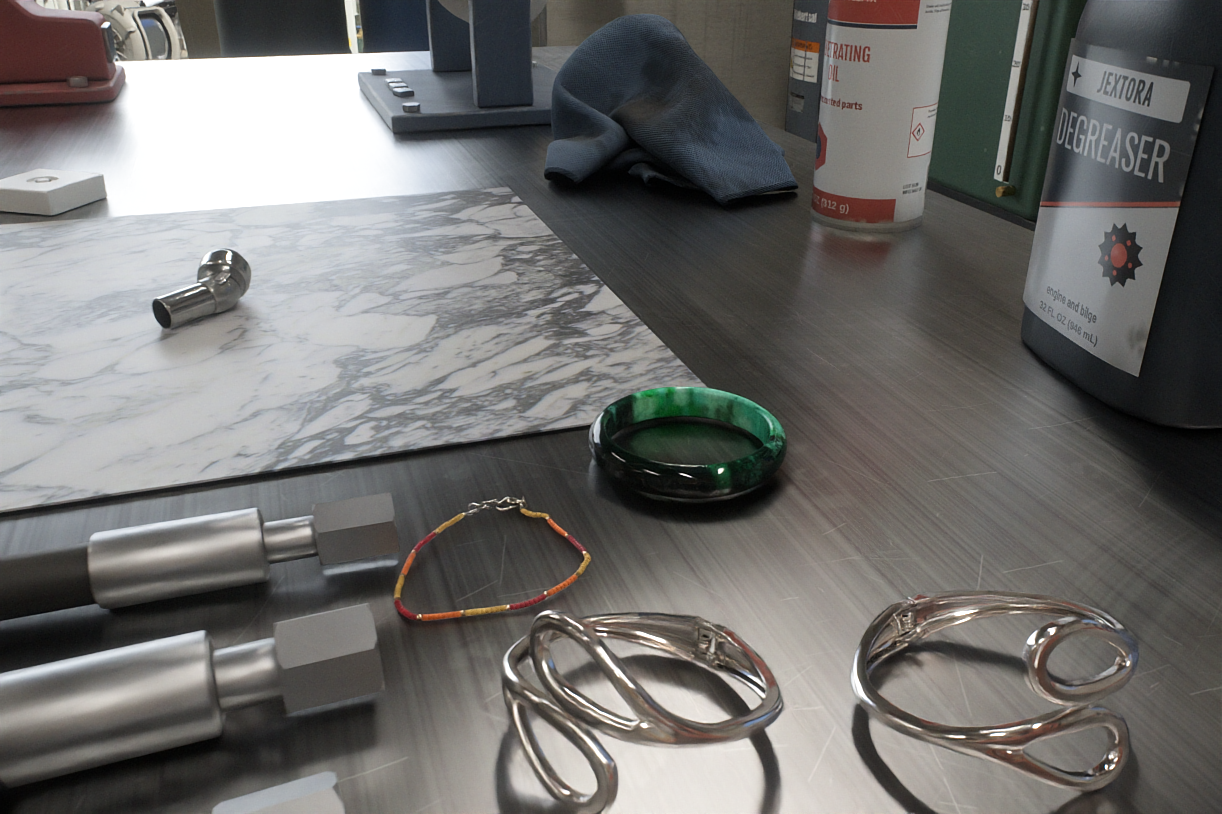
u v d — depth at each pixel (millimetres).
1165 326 372
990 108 2144
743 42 3481
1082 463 361
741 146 703
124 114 948
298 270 544
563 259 562
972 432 382
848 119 593
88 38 1012
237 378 421
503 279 532
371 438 374
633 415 382
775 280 536
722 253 578
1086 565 306
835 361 442
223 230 610
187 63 1245
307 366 432
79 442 371
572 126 762
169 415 391
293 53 4589
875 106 584
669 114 705
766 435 365
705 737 211
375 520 294
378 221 628
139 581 278
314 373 425
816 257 571
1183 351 370
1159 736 244
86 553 279
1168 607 288
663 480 332
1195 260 358
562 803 221
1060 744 241
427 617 281
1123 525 326
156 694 227
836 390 415
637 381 419
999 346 457
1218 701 254
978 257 571
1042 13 1972
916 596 271
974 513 332
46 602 275
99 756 225
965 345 458
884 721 232
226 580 286
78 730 222
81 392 409
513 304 499
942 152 2313
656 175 700
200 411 394
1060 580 299
